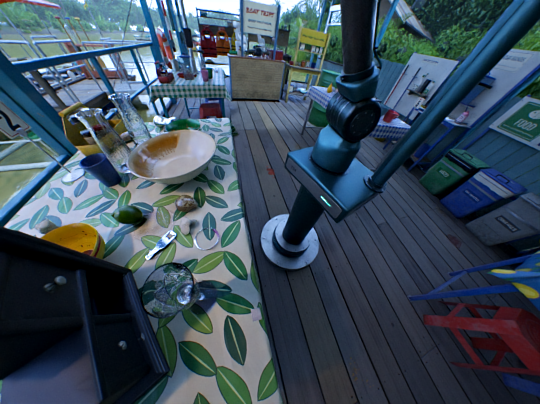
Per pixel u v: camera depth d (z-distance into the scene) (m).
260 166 1.738
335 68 3.863
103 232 0.343
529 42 3.489
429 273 1.141
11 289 0.116
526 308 1.008
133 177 0.474
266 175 1.653
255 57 2.606
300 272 1.059
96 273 0.223
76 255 0.190
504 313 0.621
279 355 0.741
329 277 1.053
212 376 0.218
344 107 0.364
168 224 0.386
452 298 1.018
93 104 2.604
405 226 1.450
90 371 0.134
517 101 1.303
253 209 1.355
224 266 0.342
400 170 2.174
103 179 0.404
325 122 2.591
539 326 0.549
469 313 0.954
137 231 0.360
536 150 1.241
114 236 0.342
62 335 0.141
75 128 0.467
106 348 0.165
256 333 0.267
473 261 1.263
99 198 0.404
